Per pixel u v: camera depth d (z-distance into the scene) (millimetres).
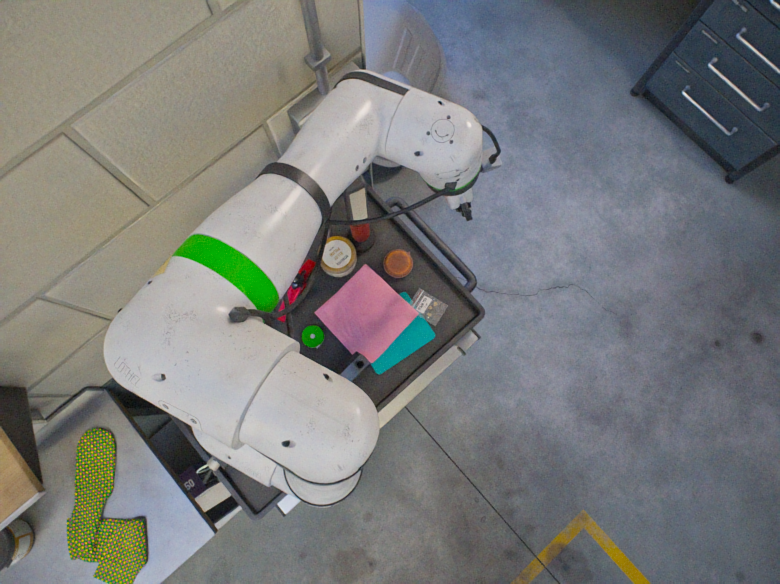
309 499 726
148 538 1098
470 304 1117
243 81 699
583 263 2165
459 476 1984
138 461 1131
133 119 614
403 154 677
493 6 2426
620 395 2051
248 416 452
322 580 1906
